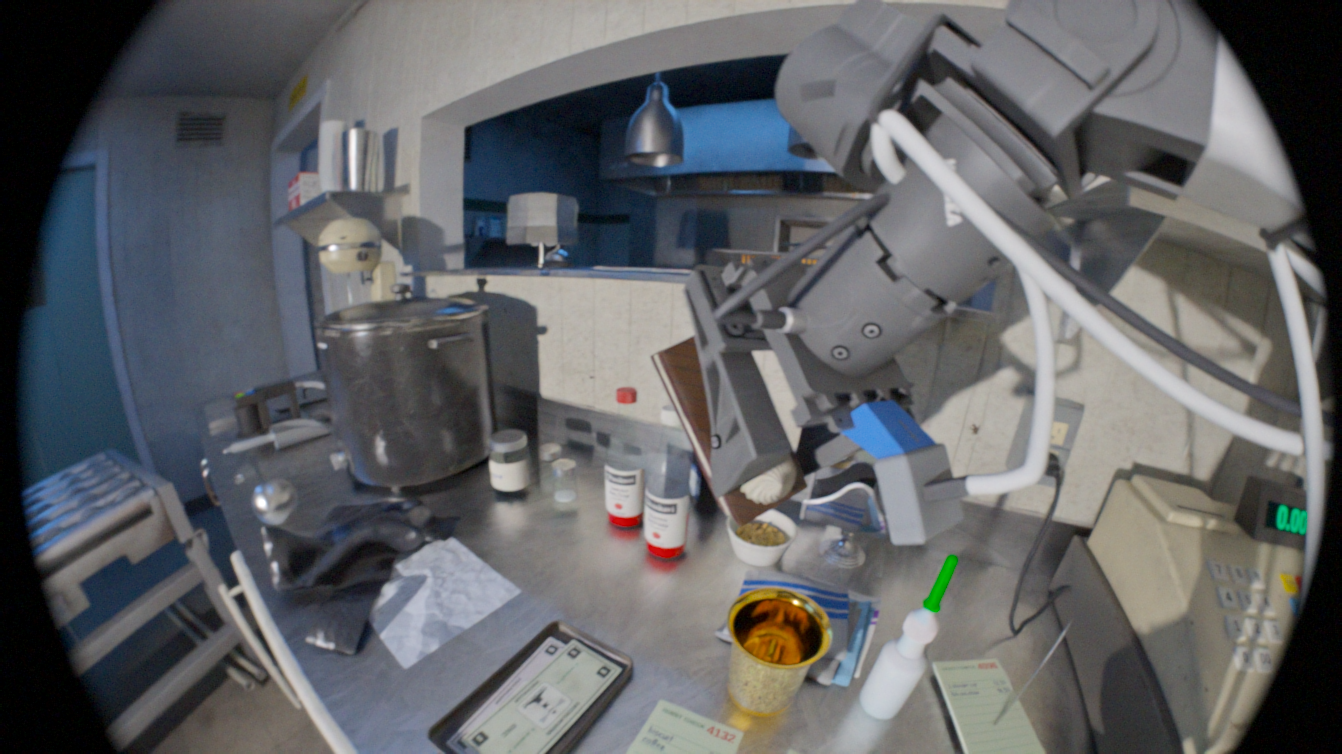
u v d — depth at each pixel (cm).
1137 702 20.1
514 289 86.5
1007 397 48.5
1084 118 7.3
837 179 300.4
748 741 30.9
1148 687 19.6
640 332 74.1
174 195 119.3
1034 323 12.7
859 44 12.5
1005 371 47.8
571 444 88.2
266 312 185.7
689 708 34.3
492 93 79.9
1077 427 40.5
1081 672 30.7
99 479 62.2
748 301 20.7
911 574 52.4
